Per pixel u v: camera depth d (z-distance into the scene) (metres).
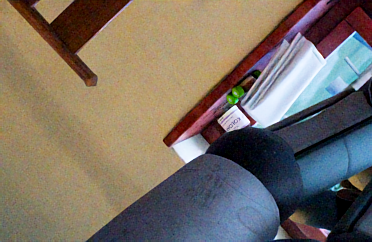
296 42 1.852
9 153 2.185
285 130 0.160
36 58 2.106
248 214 0.139
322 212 0.237
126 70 2.008
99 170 2.081
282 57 1.838
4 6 2.121
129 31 1.989
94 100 2.056
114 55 2.015
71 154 2.107
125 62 2.006
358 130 0.160
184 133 1.948
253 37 1.867
